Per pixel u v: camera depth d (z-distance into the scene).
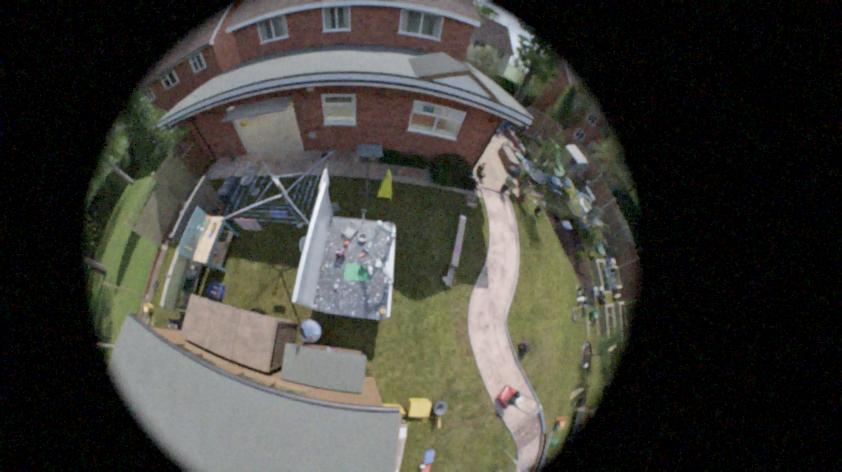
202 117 4.015
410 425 2.846
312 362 2.460
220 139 5.082
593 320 3.385
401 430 2.219
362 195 5.046
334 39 4.744
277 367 2.600
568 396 2.508
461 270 4.238
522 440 2.326
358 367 2.454
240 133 5.161
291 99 4.015
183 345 2.181
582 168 5.859
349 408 1.476
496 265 4.365
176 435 0.812
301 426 1.314
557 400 2.562
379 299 3.126
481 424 2.705
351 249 3.478
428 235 4.586
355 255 3.433
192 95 3.361
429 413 2.949
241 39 3.932
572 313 3.631
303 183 5.212
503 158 6.005
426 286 4.080
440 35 4.003
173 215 4.682
